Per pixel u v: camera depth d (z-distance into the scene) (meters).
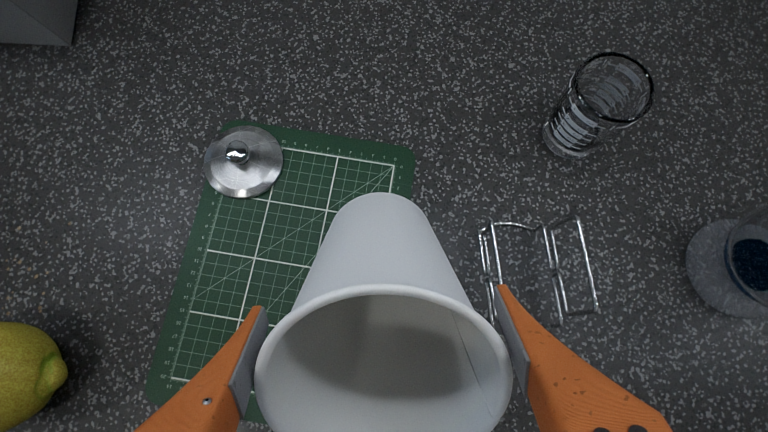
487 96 0.410
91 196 0.377
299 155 0.388
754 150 0.399
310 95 0.408
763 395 0.340
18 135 0.392
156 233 0.369
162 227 0.371
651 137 0.401
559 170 0.390
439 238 0.371
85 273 0.359
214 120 0.399
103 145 0.391
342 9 0.435
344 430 0.182
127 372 0.338
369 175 0.384
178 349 0.341
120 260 0.362
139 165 0.386
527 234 0.374
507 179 0.387
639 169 0.392
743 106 0.411
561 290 0.326
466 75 0.416
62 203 0.375
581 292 0.360
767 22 0.439
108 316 0.350
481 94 0.411
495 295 0.169
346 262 0.164
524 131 0.401
